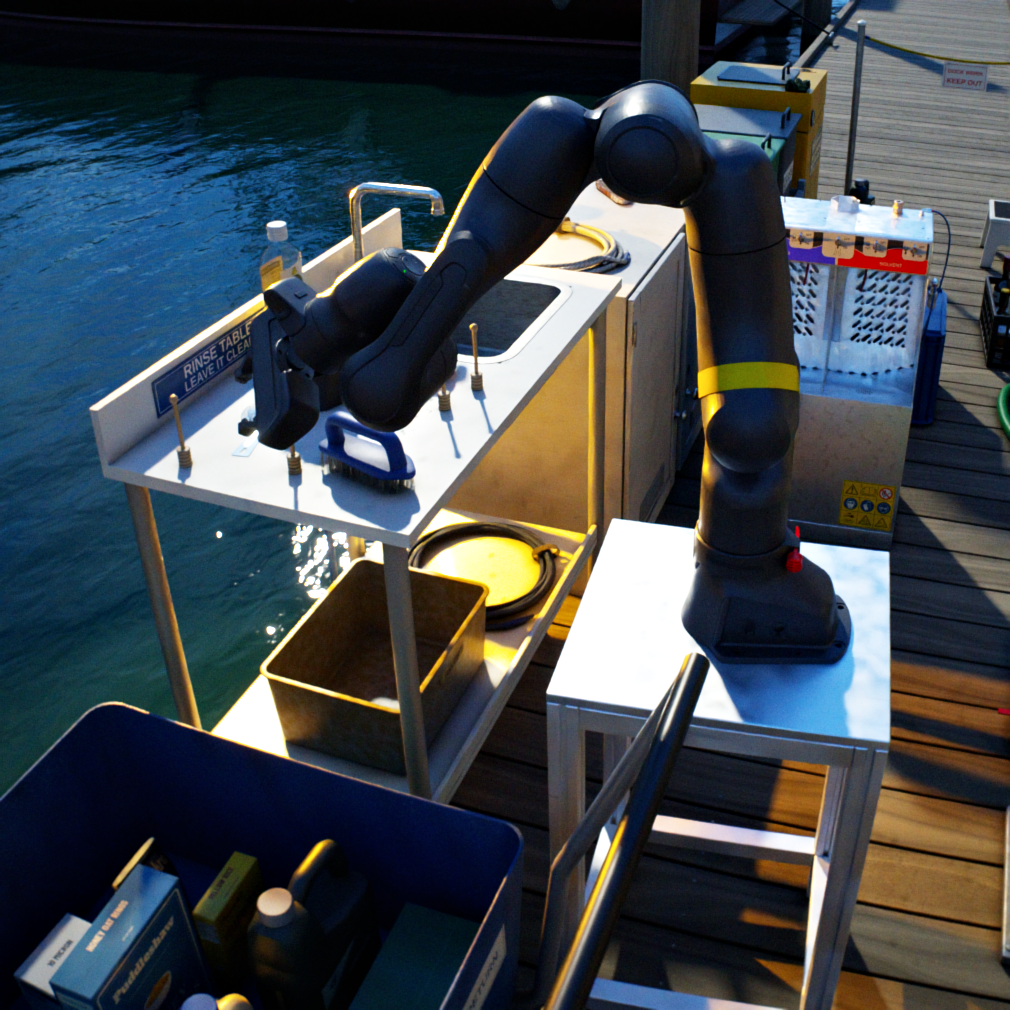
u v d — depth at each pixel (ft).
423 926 4.515
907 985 5.604
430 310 3.929
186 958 4.193
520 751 7.264
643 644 4.591
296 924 4.017
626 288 7.806
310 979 4.042
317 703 5.750
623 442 8.151
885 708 4.233
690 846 6.117
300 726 5.895
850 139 16.828
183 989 4.176
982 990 5.550
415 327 3.947
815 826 6.678
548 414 8.229
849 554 5.187
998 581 9.006
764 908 6.113
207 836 5.124
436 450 5.225
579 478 8.370
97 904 4.948
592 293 7.021
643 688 4.344
